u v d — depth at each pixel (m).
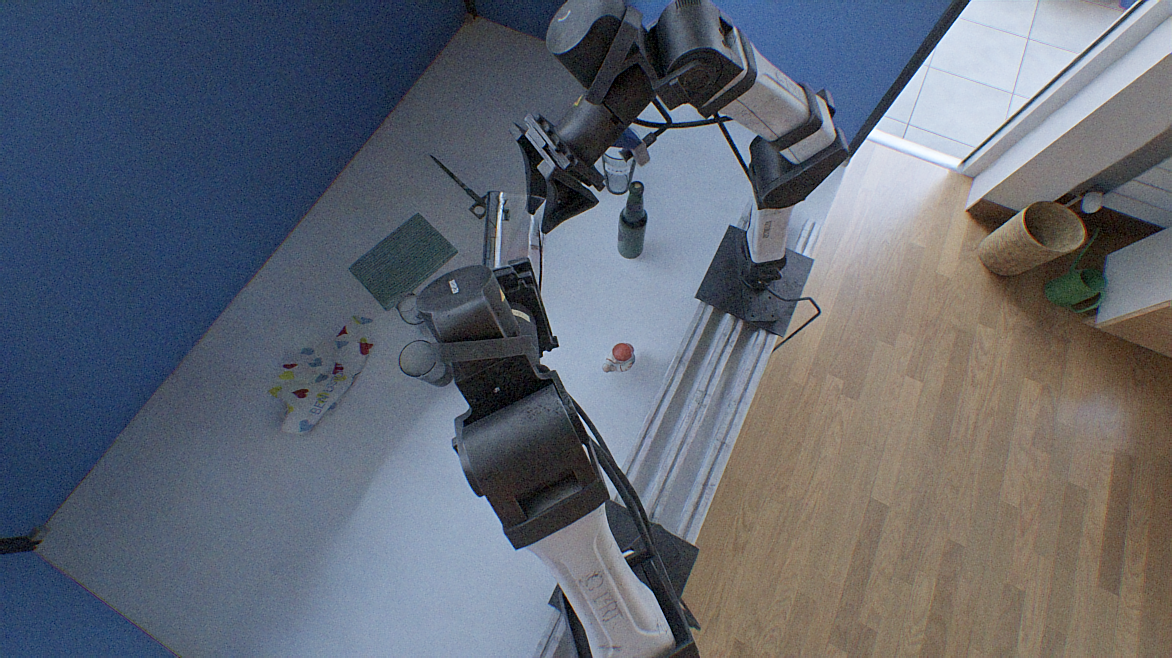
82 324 0.785
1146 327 1.663
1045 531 1.594
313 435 0.919
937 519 1.611
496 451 0.281
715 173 1.116
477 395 0.316
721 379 0.945
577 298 1.011
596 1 0.395
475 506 0.870
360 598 0.821
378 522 0.863
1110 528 1.595
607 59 0.413
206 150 0.841
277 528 0.862
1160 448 1.681
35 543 0.852
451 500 0.874
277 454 0.907
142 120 0.738
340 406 0.938
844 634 1.500
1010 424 1.716
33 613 0.734
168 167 0.799
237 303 1.018
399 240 1.052
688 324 0.987
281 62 0.893
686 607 0.890
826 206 1.080
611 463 0.405
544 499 0.309
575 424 0.298
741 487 1.655
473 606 0.815
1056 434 1.702
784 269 0.987
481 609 0.813
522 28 1.269
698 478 0.861
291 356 0.881
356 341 0.977
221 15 0.773
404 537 0.854
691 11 0.420
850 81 0.973
